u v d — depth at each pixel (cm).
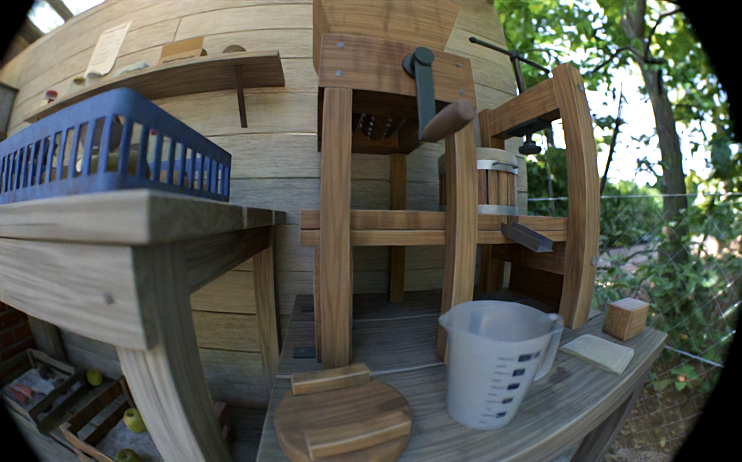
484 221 40.3
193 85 61.2
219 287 71.4
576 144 39.6
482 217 40.2
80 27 49.4
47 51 44.7
